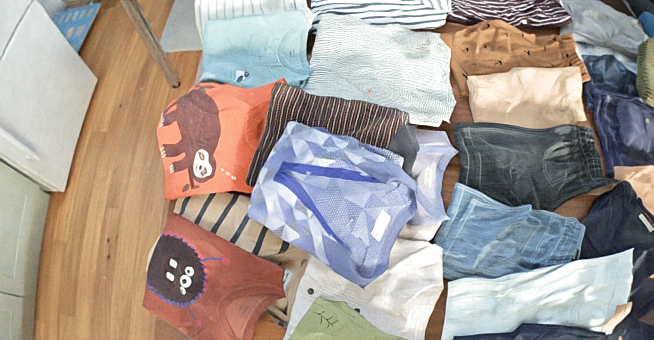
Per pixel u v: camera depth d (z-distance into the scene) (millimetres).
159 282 554
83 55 1763
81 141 1561
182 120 591
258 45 725
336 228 552
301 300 554
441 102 691
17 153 1091
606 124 662
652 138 599
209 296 524
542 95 692
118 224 1413
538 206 604
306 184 550
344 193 535
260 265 544
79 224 1414
